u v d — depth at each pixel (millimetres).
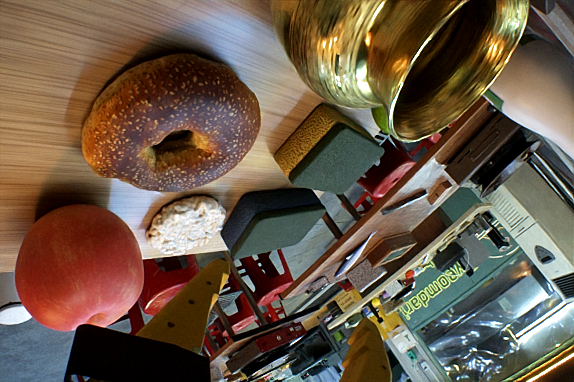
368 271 1484
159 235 266
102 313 191
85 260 169
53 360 2361
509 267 6077
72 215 183
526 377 3342
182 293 90
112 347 62
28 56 126
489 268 3753
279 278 2226
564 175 1507
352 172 325
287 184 345
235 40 184
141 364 63
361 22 122
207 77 167
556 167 1571
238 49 190
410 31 113
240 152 215
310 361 8285
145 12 144
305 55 142
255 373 1716
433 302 4181
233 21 173
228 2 163
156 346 68
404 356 4404
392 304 3589
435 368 4078
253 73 211
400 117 157
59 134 165
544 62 174
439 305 4128
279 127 268
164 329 77
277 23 147
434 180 1126
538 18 2266
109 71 156
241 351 1605
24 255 165
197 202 270
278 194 336
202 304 90
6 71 124
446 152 964
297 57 147
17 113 142
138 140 171
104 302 179
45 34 124
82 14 128
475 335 5683
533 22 2274
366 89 153
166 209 263
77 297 167
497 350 5039
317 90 163
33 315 166
